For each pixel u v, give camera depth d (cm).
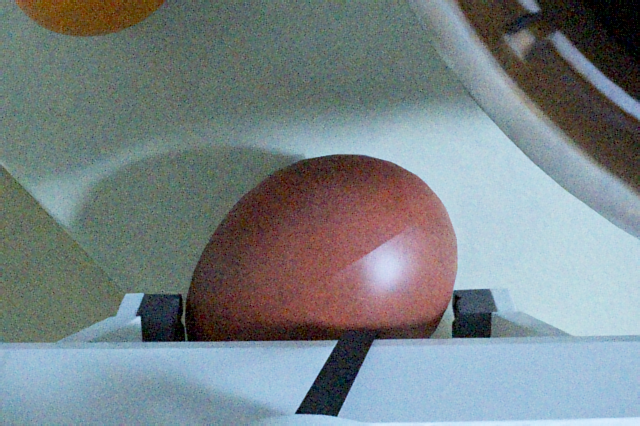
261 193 28.1
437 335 32.2
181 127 32.9
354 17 31.1
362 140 31.7
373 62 31.2
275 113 32.1
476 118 30.8
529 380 22.8
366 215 26.8
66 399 22.5
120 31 32.8
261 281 27.0
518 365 23.4
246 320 27.4
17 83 33.9
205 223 33.3
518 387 22.6
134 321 28.0
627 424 21.4
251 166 32.6
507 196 31.0
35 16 28.9
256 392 22.7
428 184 31.4
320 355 24.1
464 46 14.8
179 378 23.2
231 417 21.8
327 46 31.4
